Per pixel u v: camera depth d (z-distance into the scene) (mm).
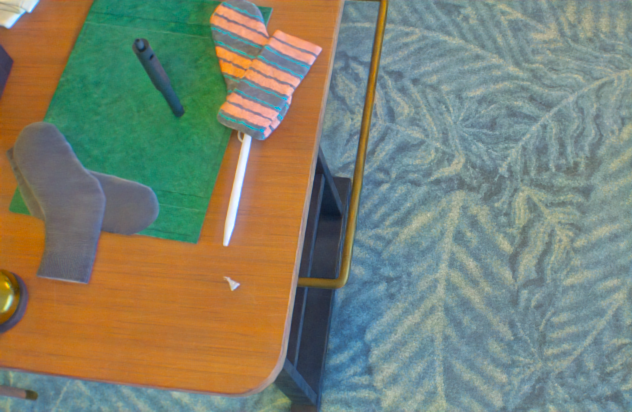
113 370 1143
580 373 2034
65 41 1355
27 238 1222
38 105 1310
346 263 1248
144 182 1247
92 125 1287
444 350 2065
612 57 2366
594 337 2067
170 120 1286
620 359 2044
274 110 1273
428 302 2113
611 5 2433
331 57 1327
